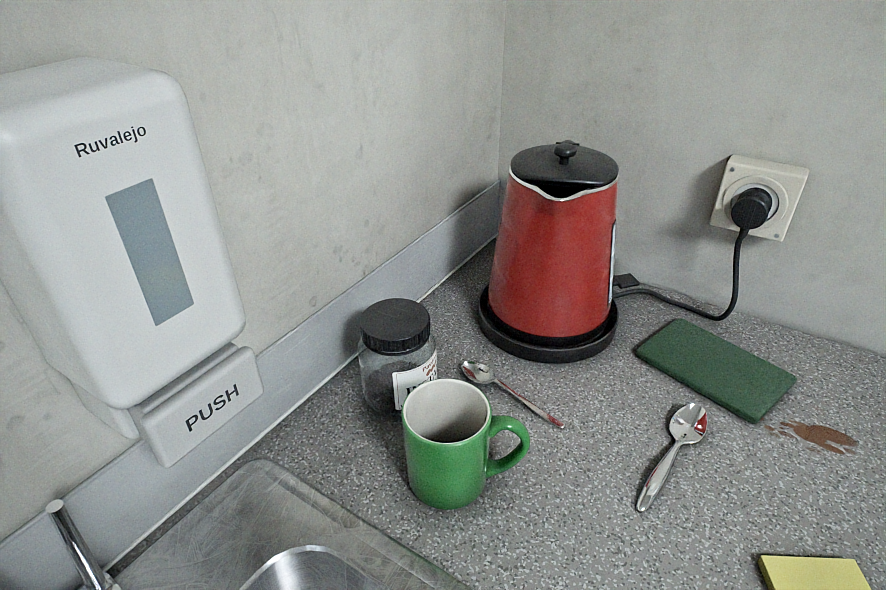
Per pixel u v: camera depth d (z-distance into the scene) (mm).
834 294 704
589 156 633
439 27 650
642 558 489
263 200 515
